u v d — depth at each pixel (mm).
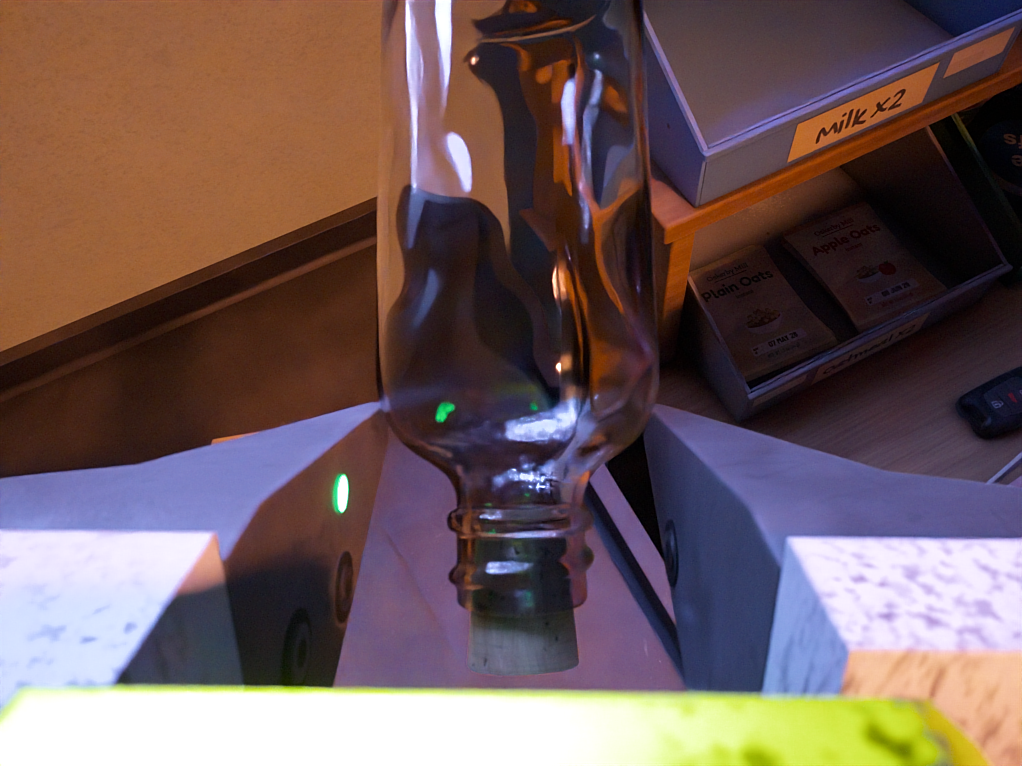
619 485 1387
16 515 59
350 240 619
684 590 86
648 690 429
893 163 670
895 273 646
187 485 66
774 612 55
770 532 57
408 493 506
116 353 591
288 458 77
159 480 68
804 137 479
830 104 457
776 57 548
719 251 698
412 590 472
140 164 576
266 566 63
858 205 694
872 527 58
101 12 485
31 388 580
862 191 720
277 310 599
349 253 623
